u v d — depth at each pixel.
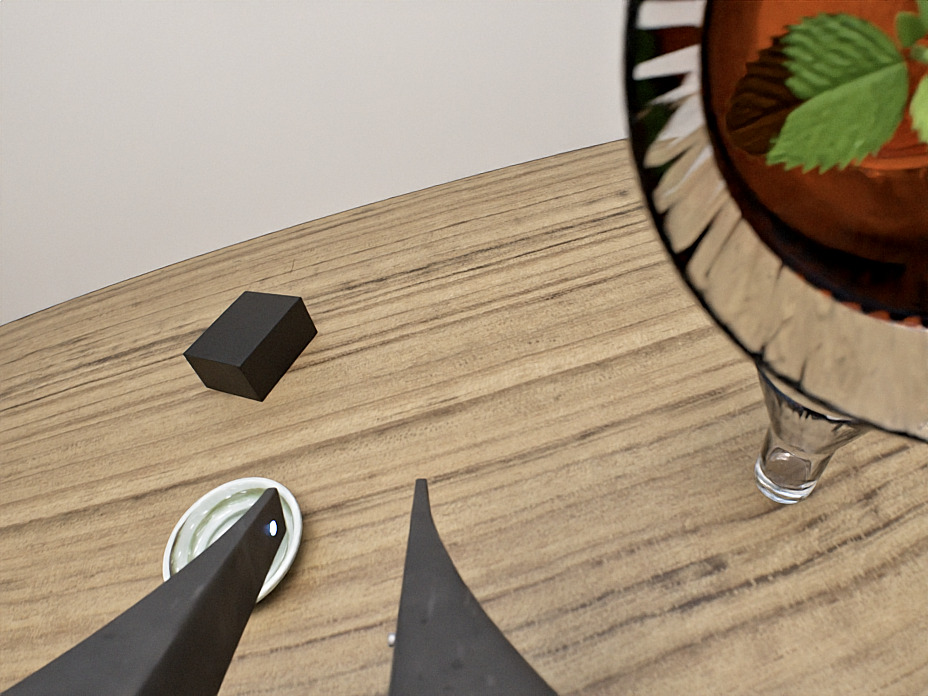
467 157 0.666
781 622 0.238
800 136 0.062
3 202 0.548
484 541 0.306
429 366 0.427
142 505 0.368
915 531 0.253
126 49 0.491
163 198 0.604
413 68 0.581
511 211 0.594
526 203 0.603
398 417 0.392
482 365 0.417
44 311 0.645
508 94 0.625
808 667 0.220
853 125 0.057
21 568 0.338
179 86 0.530
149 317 0.571
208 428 0.418
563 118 0.660
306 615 0.288
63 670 0.085
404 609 0.105
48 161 0.537
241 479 0.342
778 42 0.058
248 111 0.568
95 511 0.370
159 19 0.482
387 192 0.672
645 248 0.496
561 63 0.613
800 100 0.061
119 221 0.606
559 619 0.264
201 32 0.502
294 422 0.407
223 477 0.376
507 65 0.602
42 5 0.438
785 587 0.251
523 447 0.352
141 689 0.084
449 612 0.103
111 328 0.571
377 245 0.591
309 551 0.320
